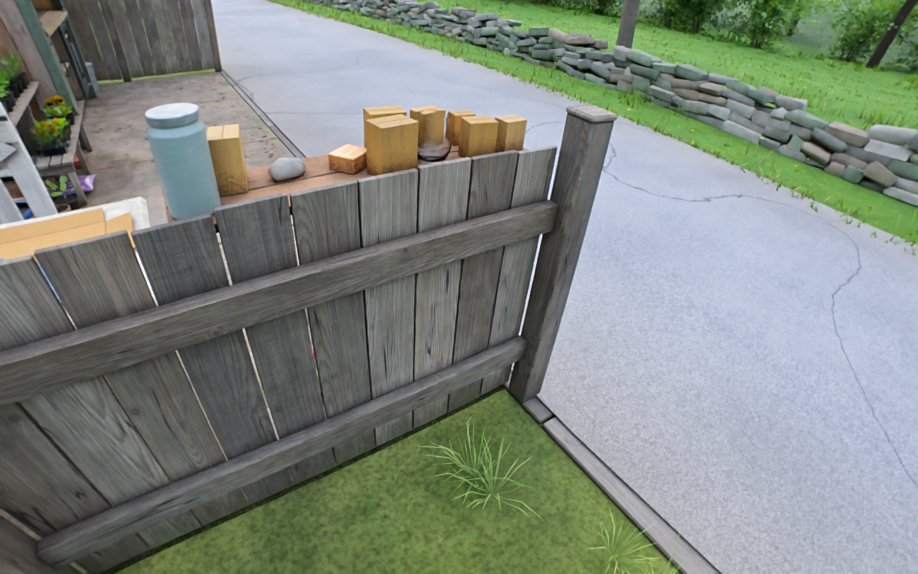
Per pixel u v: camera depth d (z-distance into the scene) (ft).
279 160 3.052
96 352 2.310
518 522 4.343
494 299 4.485
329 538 4.038
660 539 4.192
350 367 3.814
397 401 4.250
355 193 2.939
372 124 2.992
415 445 4.984
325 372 3.671
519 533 4.250
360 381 3.988
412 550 4.032
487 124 3.451
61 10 12.925
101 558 3.291
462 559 4.002
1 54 8.827
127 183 9.366
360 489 4.487
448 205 3.470
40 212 4.578
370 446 4.646
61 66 11.006
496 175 3.587
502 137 3.690
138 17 15.777
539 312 4.730
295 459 3.845
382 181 3.011
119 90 15.563
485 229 3.660
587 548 4.158
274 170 2.990
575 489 4.682
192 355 2.846
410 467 4.754
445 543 4.115
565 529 4.309
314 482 4.490
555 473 4.829
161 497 3.199
